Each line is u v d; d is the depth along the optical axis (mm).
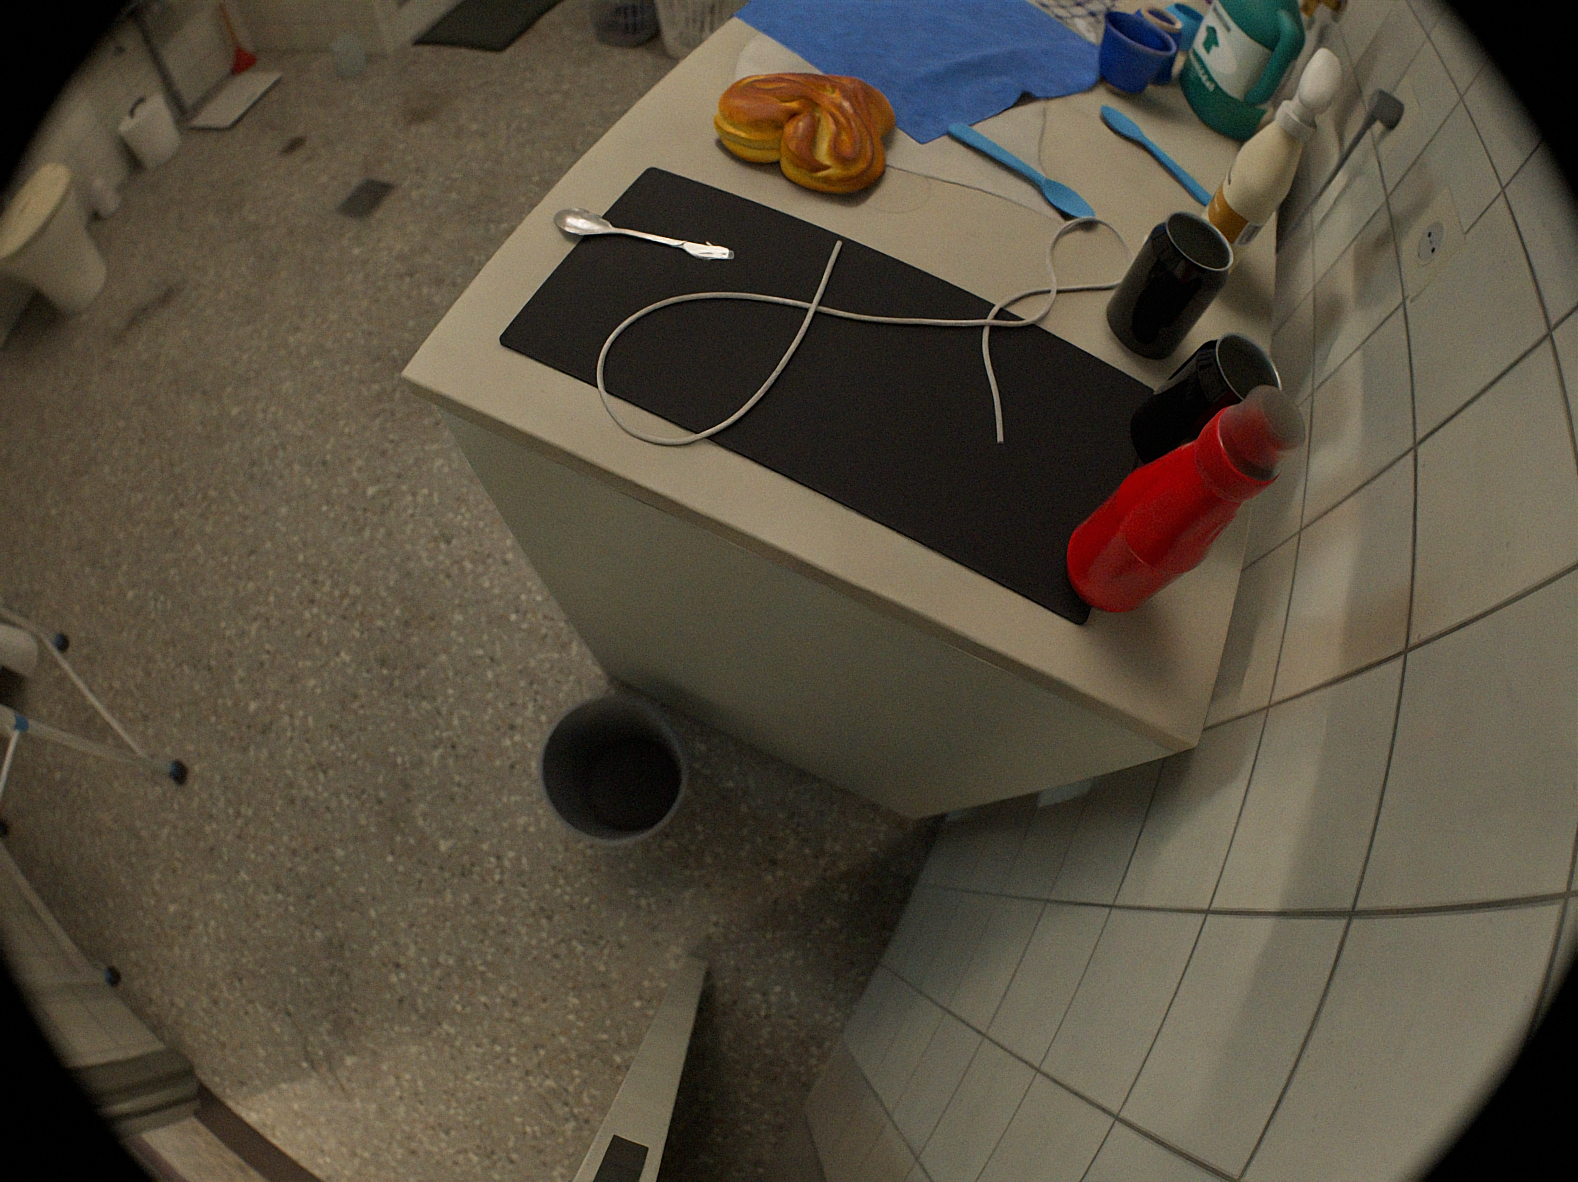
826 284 567
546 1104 1106
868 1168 715
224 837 1198
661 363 536
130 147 1741
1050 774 688
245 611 1350
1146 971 470
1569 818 171
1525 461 268
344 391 1524
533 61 1933
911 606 493
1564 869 162
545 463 553
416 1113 1068
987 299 578
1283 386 654
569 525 664
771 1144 1112
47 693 1229
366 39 1903
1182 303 495
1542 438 254
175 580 1355
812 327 553
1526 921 172
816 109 587
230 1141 961
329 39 1930
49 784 1160
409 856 1234
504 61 1933
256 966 1121
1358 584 422
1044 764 667
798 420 527
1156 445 506
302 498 1437
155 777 1214
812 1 714
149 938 1095
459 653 1362
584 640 1170
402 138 1804
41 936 944
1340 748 376
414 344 1570
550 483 588
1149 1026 423
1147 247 494
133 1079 807
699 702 1184
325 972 1140
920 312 565
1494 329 312
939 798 1033
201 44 1764
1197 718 480
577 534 677
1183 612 504
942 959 932
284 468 1456
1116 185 643
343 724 1299
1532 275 270
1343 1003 263
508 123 1825
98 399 1489
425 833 1251
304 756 1271
